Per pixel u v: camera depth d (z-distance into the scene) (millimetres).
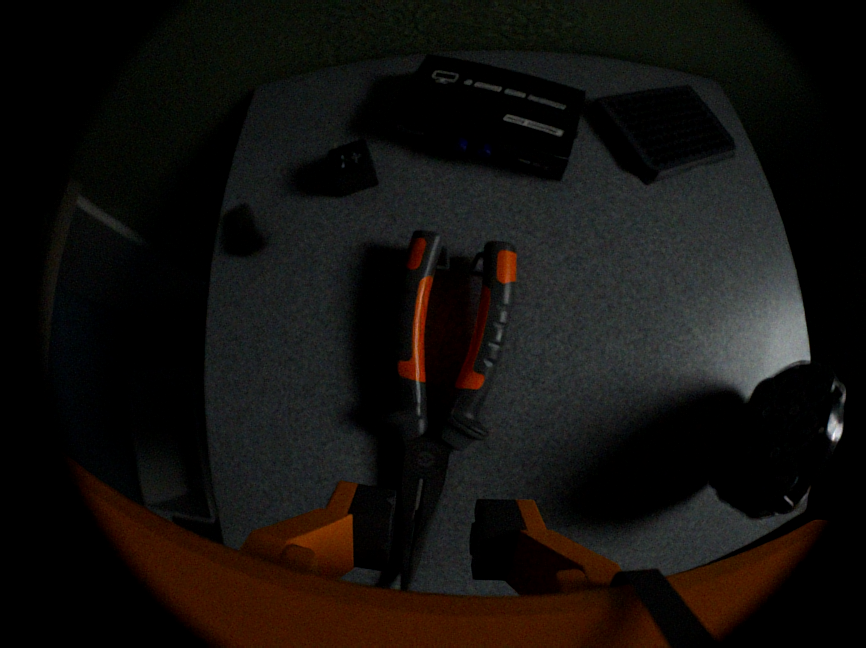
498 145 252
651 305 248
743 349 238
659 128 270
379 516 76
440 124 250
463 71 263
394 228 263
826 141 351
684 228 261
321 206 269
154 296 863
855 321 761
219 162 424
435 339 245
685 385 234
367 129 285
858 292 740
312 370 241
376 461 227
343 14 248
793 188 521
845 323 818
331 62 306
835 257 867
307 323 249
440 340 245
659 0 222
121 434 876
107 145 299
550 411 233
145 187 422
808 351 235
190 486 1034
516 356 242
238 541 210
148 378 949
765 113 344
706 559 200
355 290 253
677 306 247
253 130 291
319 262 258
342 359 243
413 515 213
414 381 217
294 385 239
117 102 243
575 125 249
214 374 241
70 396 652
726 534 204
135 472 896
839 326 853
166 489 901
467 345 244
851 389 1057
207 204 518
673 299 248
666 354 240
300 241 263
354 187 263
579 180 270
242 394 237
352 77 301
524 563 73
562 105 254
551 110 253
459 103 254
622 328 244
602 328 245
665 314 246
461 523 217
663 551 205
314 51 286
